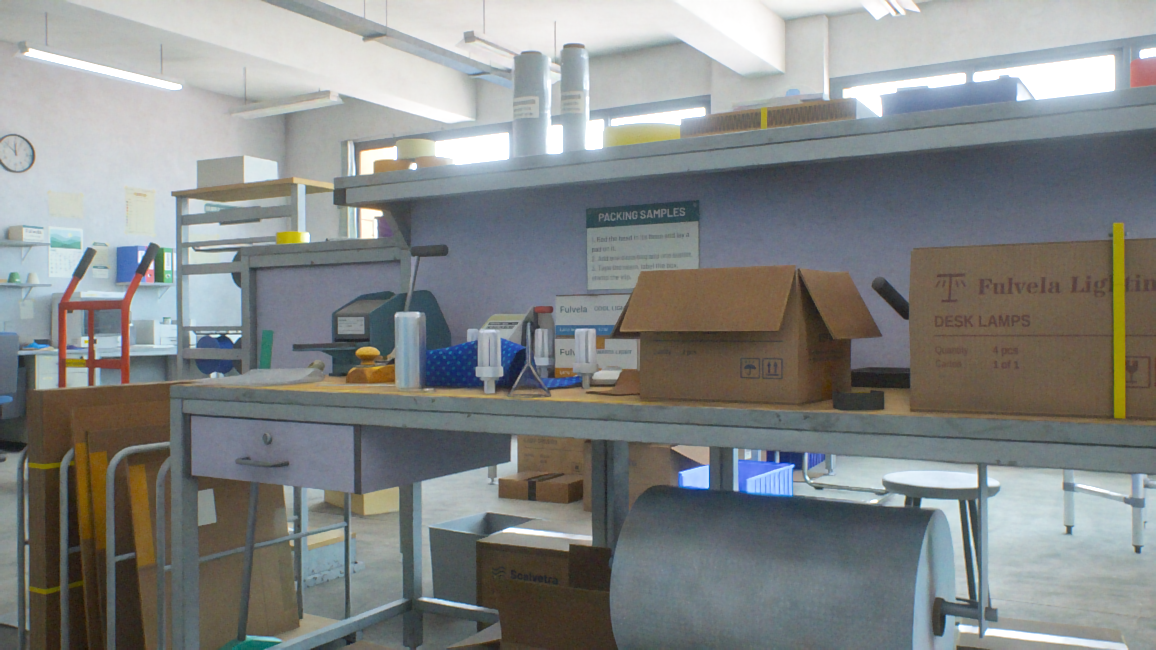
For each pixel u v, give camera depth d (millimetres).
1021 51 6622
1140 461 1156
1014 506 4845
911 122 1752
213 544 2583
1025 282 1258
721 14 6287
